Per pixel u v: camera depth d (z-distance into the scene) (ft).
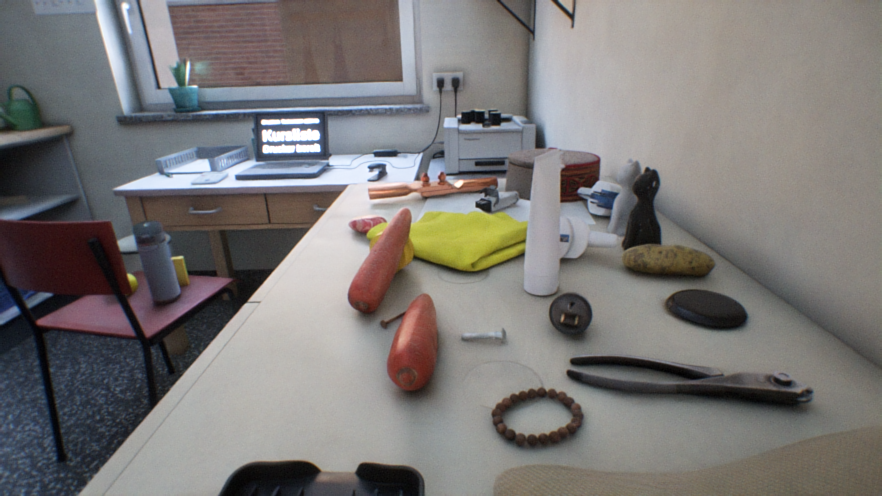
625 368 1.335
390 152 7.232
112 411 5.642
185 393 1.308
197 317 7.760
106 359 6.688
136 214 5.958
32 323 4.550
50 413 4.788
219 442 1.117
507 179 3.154
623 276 1.903
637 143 3.008
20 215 7.095
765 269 1.784
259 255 8.625
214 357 1.469
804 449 0.893
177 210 5.937
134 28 7.646
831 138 1.459
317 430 1.144
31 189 8.202
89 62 7.462
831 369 1.301
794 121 1.616
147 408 5.673
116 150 7.974
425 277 1.955
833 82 1.447
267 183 5.812
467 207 2.889
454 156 6.215
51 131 7.450
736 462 0.923
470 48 7.240
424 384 1.238
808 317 1.569
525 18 7.067
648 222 2.069
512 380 1.300
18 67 7.519
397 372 1.215
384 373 1.349
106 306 4.887
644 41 2.867
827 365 1.318
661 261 1.842
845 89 1.404
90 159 8.043
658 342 1.452
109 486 1.019
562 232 2.003
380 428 1.143
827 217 1.481
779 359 1.351
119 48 7.665
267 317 1.679
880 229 1.297
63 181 8.133
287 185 5.698
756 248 1.835
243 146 7.432
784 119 1.665
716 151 2.102
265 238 8.497
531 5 6.914
